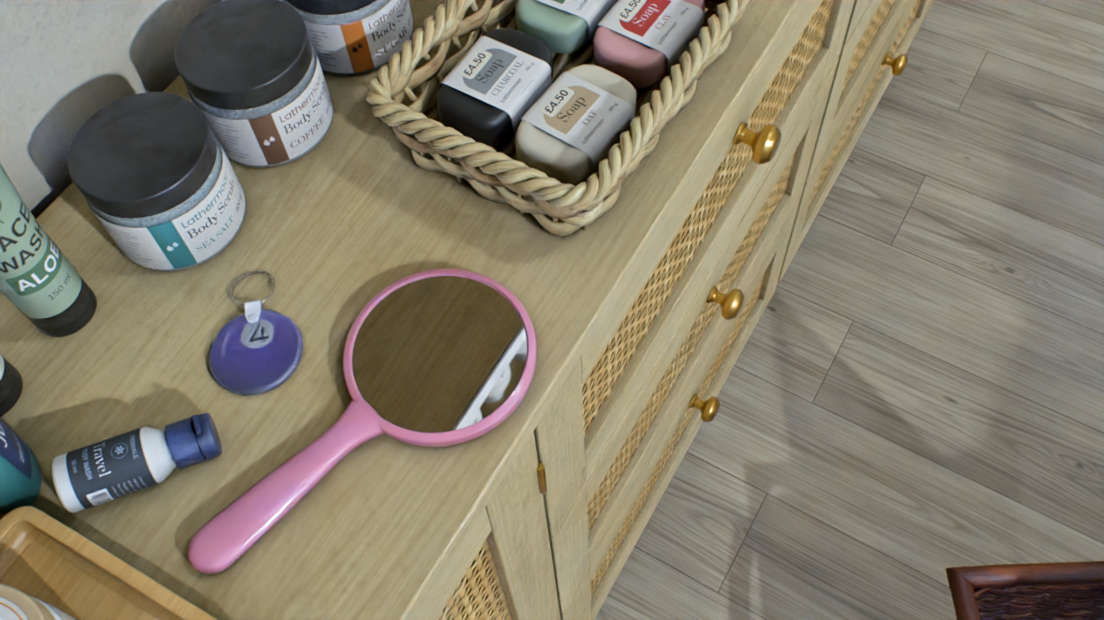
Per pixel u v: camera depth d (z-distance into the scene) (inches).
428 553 21.29
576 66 27.45
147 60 28.38
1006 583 42.45
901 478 54.35
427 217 25.76
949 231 62.26
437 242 25.35
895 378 57.38
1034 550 52.02
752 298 52.19
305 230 25.75
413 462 22.36
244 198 26.08
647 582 52.19
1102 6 71.24
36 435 23.17
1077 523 52.63
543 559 31.53
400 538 21.49
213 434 21.98
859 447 55.37
